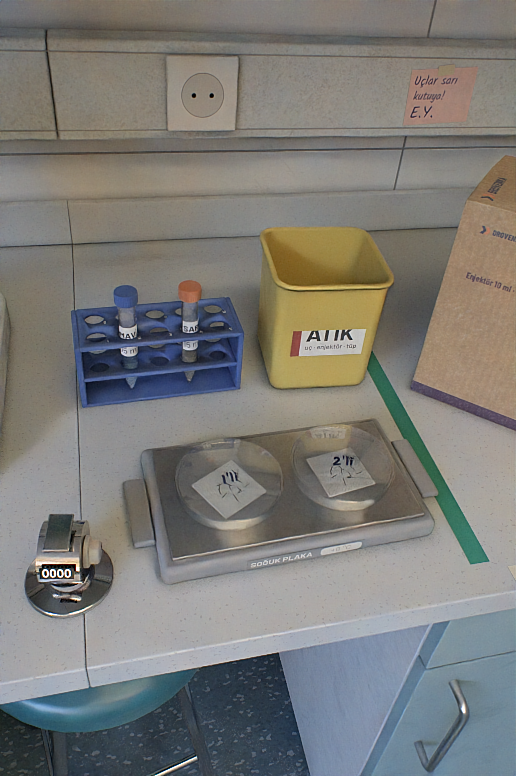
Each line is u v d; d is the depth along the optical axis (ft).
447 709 2.424
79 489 1.899
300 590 1.701
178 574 1.654
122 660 1.527
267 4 2.534
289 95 2.620
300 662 3.742
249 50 2.476
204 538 1.713
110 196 2.894
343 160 3.032
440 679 2.214
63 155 2.733
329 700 3.232
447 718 2.489
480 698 2.426
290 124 2.699
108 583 1.658
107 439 2.055
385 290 2.072
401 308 2.747
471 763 2.962
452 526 1.894
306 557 1.755
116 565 1.717
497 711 2.568
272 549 1.714
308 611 1.657
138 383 2.246
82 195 2.863
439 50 2.638
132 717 2.460
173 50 2.417
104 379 2.096
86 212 2.858
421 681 2.188
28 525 1.791
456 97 2.782
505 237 1.878
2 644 1.534
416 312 2.732
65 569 1.518
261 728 4.249
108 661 1.522
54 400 2.171
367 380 2.371
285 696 4.416
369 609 1.674
